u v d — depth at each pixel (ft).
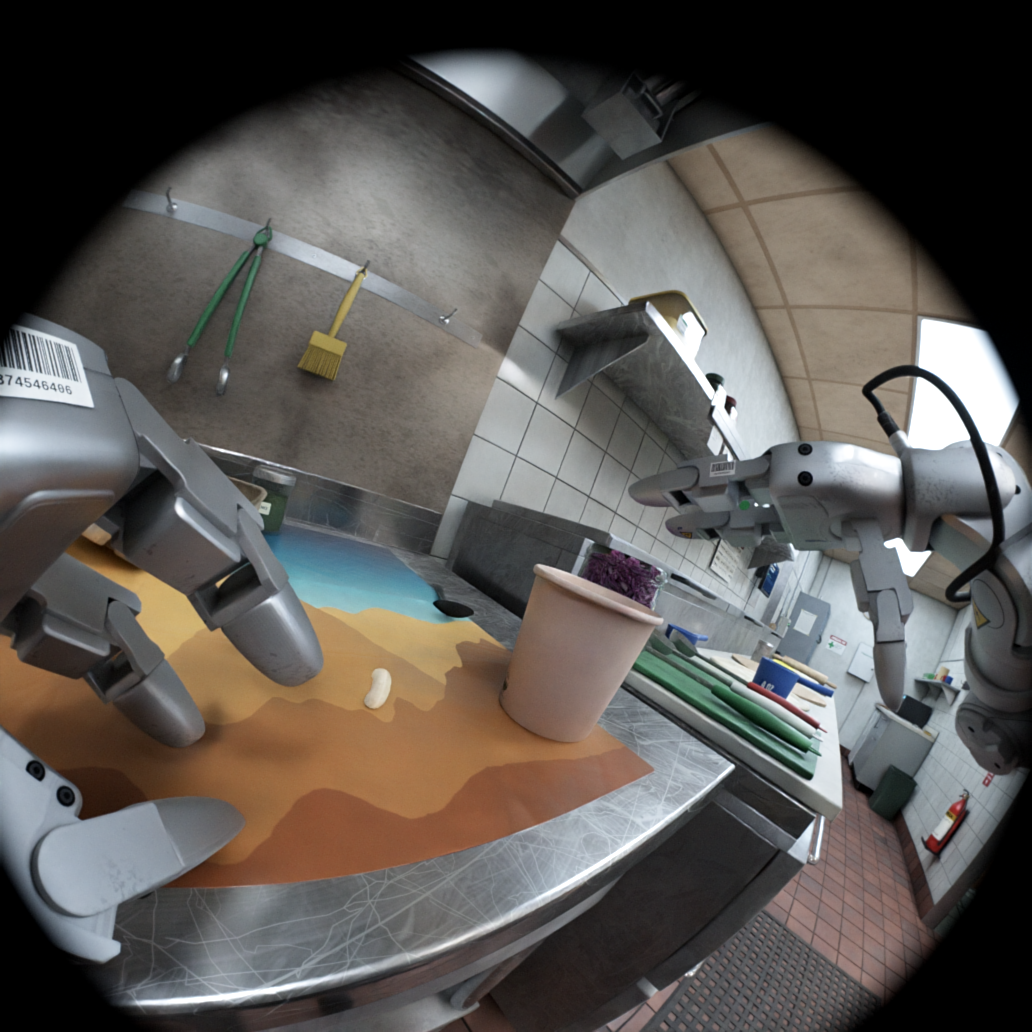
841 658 12.961
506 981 1.634
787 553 6.006
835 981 1.996
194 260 1.116
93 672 0.253
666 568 2.346
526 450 2.924
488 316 2.241
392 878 0.335
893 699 0.352
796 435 6.650
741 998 2.022
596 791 0.628
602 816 0.564
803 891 3.706
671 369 2.426
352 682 0.697
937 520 0.327
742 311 3.866
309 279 1.540
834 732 1.845
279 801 0.365
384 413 2.186
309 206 1.286
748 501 0.708
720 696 1.377
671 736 1.007
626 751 0.823
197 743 0.377
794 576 10.923
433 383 2.271
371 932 0.263
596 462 3.410
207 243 1.103
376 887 0.316
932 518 0.318
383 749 0.546
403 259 1.756
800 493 0.473
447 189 1.607
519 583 2.152
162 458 0.176
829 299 2.925
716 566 5.887
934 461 0.302
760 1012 1.818
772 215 2.238
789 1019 1.659
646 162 1.416
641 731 0.975
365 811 0.412
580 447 3.227
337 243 1.503
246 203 1.086
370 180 1.356
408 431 2.328
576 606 0.692
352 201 1.391
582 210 2.138
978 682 0.327
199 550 0.224
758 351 4.468
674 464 4.150
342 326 1.788
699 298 3.297
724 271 3.348
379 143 1.217
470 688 0.874
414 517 2.494
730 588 6.866
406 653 0.922
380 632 0.993
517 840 0.458
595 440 3.292
